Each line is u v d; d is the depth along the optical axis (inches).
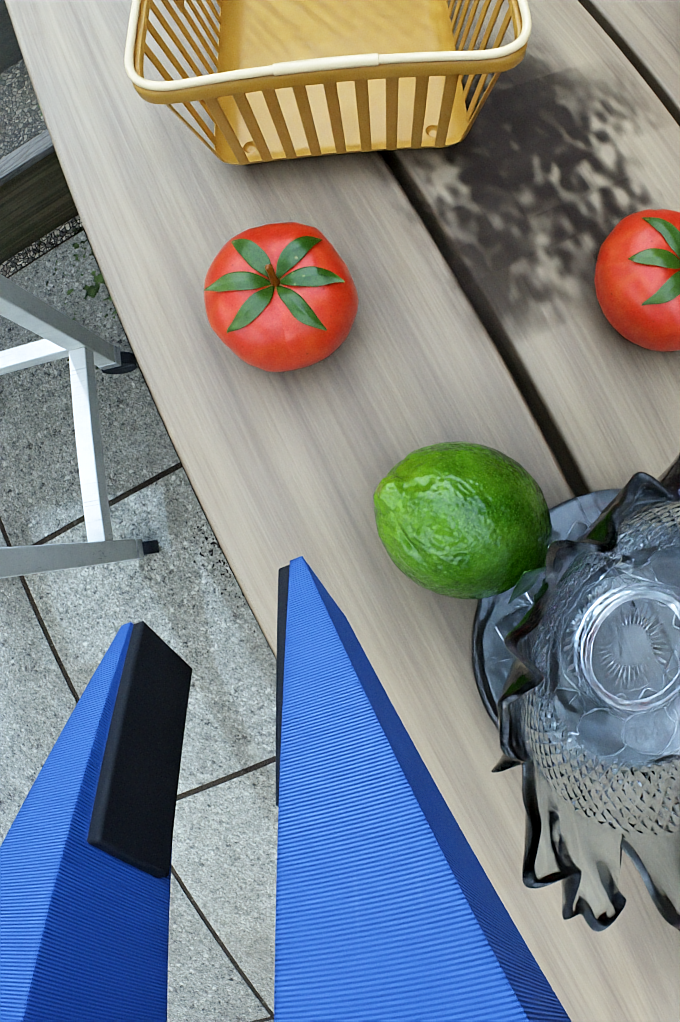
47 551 28.80
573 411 9.31
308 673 2.26
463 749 9.08
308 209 9.72
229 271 7.97
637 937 8.68
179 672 3.20
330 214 9.70
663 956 8.61
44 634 44.01
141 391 44.63
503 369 9.40
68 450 44.68
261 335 8.02
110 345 40.65
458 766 9.07
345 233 9.66
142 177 9.93
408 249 9.59
